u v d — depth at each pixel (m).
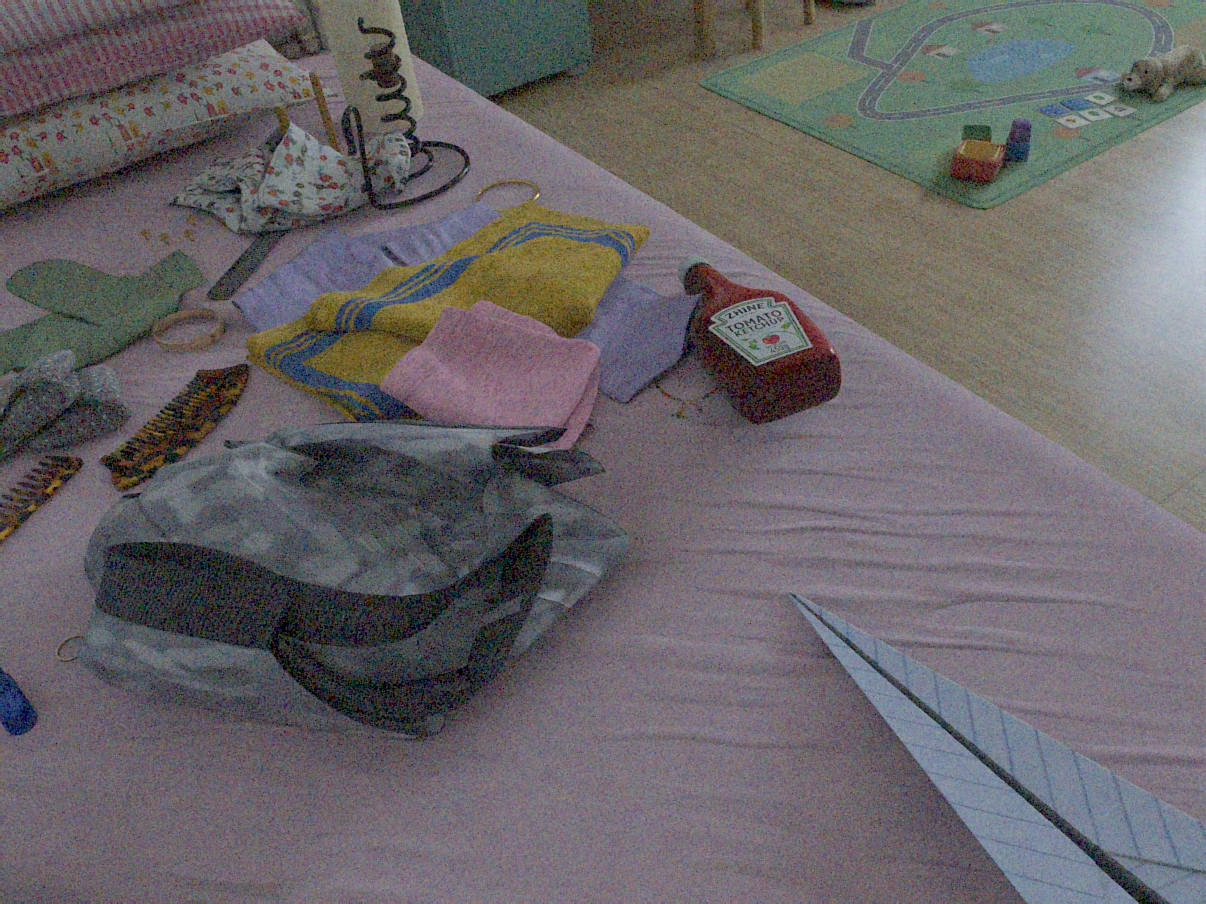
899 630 0.543
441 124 1.126
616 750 0.507
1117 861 0.403
